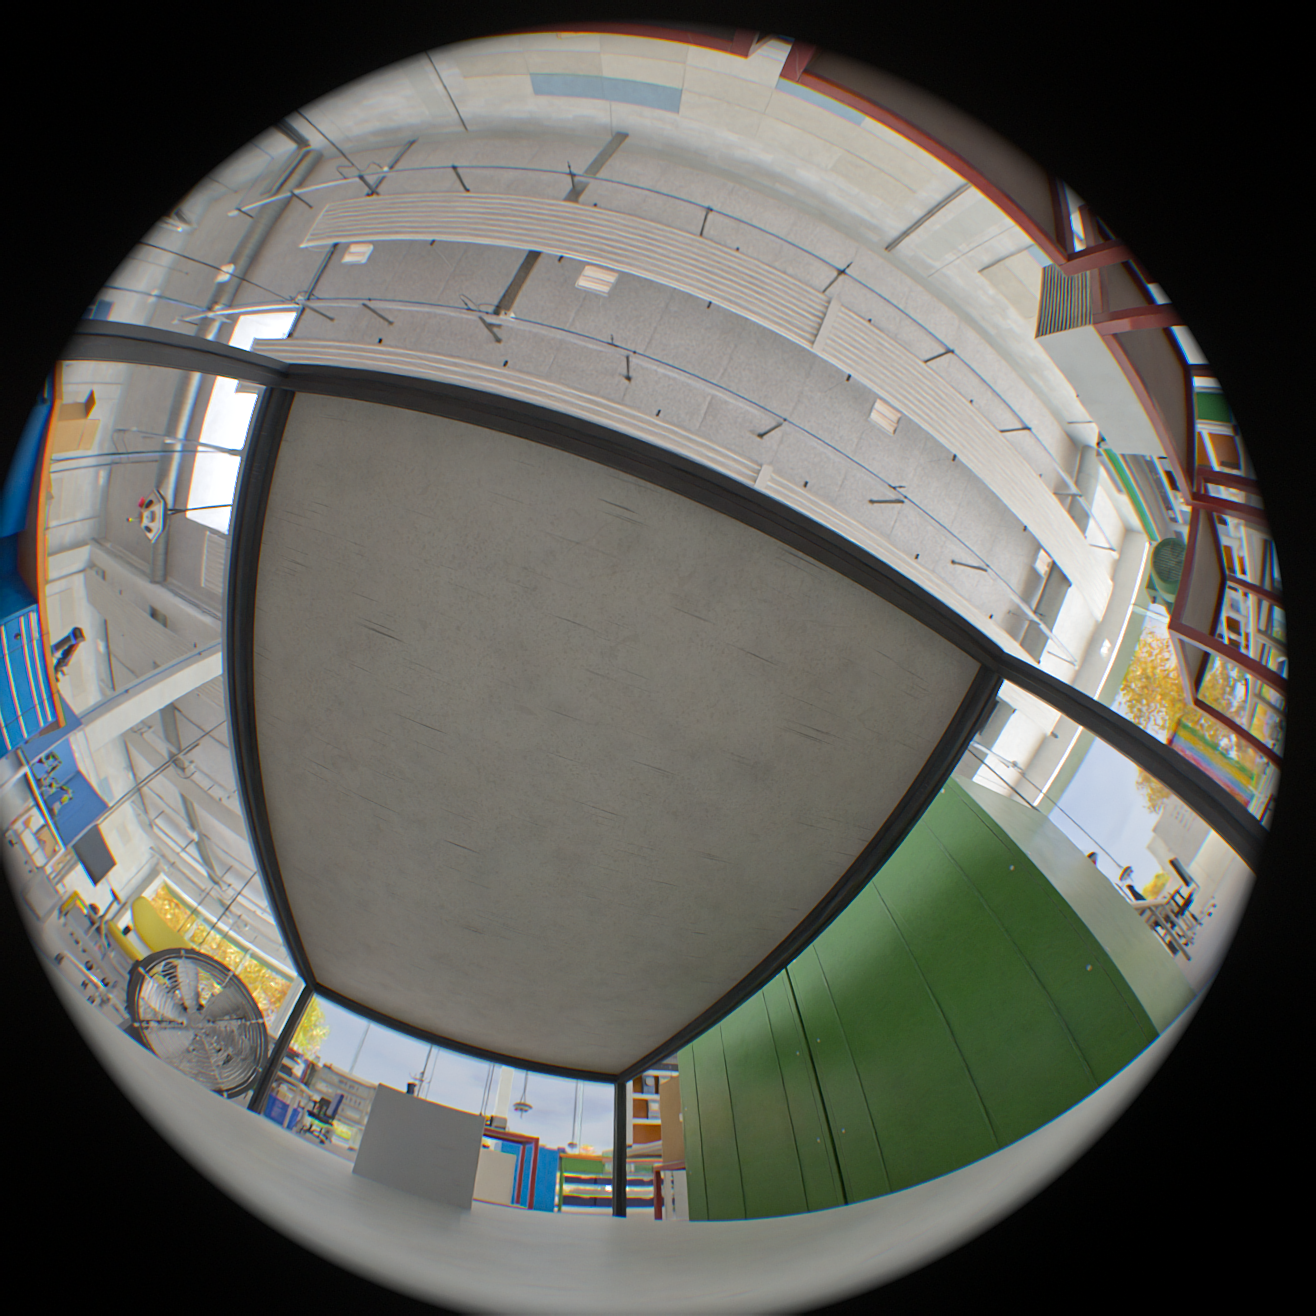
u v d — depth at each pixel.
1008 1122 0.219
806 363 4.995
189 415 4.318
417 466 0.466
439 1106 0.579
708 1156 0.791
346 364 4.063
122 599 4.995
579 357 5.035
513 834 0.674
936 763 0.615
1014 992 0.413
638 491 0.487
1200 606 0.383
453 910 0.759
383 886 0.743
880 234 3.443
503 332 4.824
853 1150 0.453
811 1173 0.479
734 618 0.544
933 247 3.039
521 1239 0.175
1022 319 3.149
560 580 0.525
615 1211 0.594
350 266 3.953
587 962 0.819
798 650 0.560
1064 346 0.340
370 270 4.069
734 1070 1.001
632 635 0.552
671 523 0.501
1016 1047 0.330
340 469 0.458
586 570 0.521
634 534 0.506
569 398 4.485
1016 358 4.147
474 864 0.704
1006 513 5.652
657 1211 0.814
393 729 0.602
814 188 3.072
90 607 5.193
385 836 0.686
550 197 3.788
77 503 3.506
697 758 0.619
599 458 0.436
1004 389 4.721
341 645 0.552
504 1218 0.316
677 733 0.604
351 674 0.569
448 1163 0.442
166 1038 0.475
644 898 0.732
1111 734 0.291
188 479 5.089
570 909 0.745
